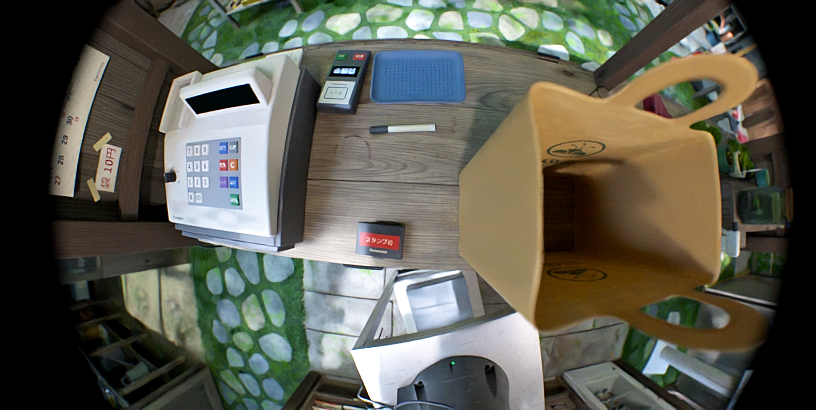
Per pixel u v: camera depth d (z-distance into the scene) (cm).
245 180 32.3
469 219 35.9
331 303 126.4
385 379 44.6
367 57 45.0
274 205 34.8
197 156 31.6
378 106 46.7
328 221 45.4
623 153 25.6
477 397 33.8
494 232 23.0
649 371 117.6
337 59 44.7
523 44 135.9
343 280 127.3
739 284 100.9
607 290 18.2
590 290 19.0
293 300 126.3
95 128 17.6
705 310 113.9
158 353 116.4
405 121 46.5
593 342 123.3
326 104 42.6
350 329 125.4
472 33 136.2
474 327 45.3
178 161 31.8
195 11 144.2
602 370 111.7
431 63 46.8
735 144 40.5
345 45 47.9
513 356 44.8
